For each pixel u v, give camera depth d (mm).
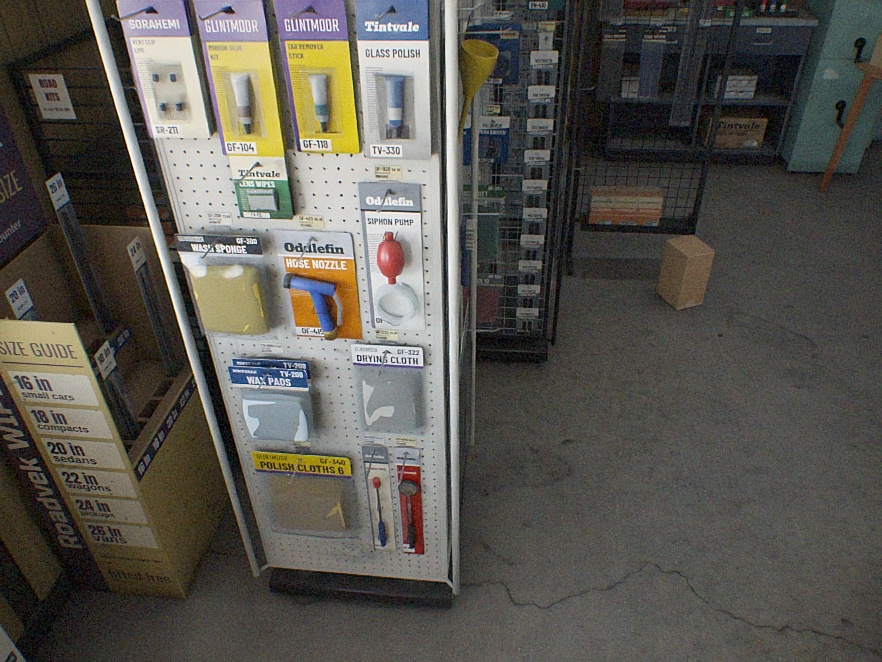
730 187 4285
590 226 3335
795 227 3846
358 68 1117
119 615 1997
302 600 2028
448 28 1032
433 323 1399
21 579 1859
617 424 2602
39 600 1928
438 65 1132
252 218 1276
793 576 2059
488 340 2921
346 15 1071
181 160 1247
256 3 1053
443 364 1471
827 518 2229
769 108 4601
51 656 1897
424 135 1140
